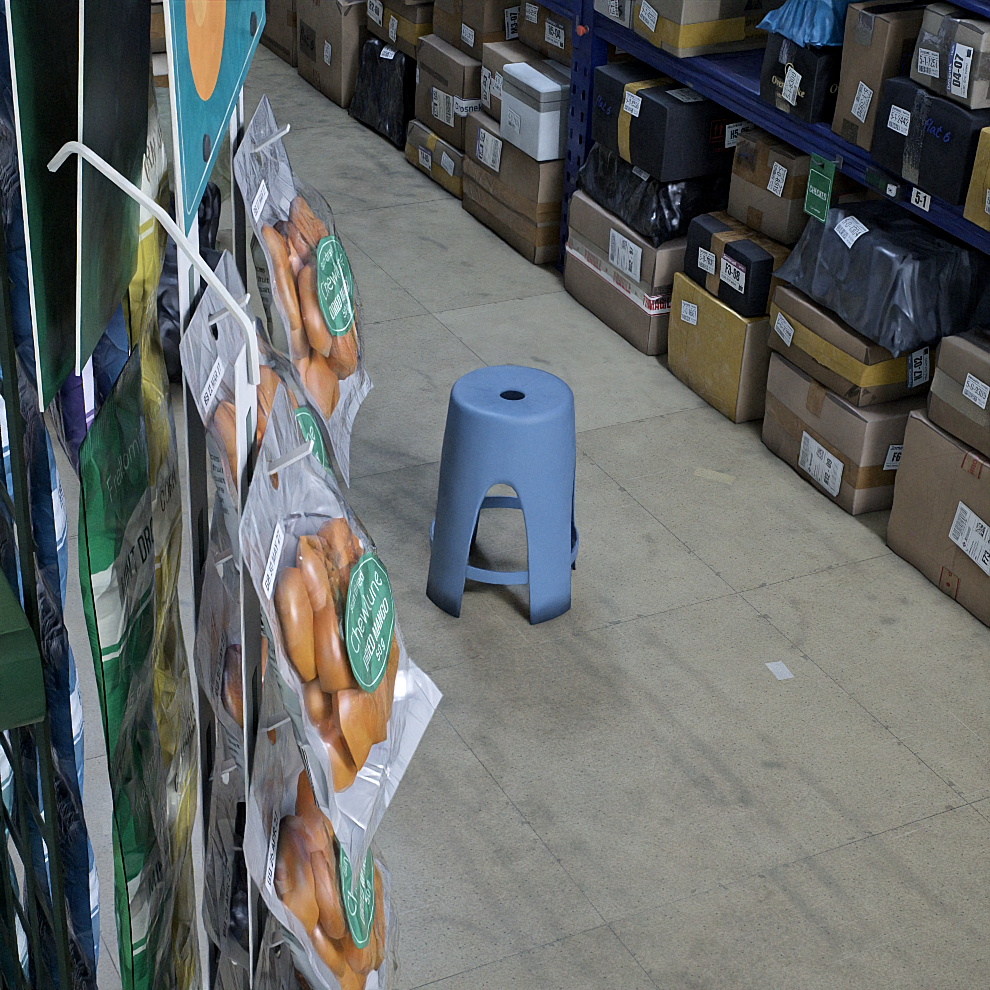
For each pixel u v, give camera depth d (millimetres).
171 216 3701
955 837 2620
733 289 3593
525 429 2883
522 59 4295
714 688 2902
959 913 2486
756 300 3566
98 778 2645
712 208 3868
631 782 2692
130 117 585
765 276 3548
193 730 778
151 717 673
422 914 2436
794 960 2395
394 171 4794
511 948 2390
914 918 2473
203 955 2354
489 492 3395
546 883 2499
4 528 956
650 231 3805
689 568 3202
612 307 4003
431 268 4265
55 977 1085
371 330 3965
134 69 582
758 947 2412
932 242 3227
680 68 3686
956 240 3243
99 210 558
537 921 2435
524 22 4346
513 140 4257
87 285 555
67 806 1079
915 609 3123
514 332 3989
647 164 3789
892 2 3199
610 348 3943
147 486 612
